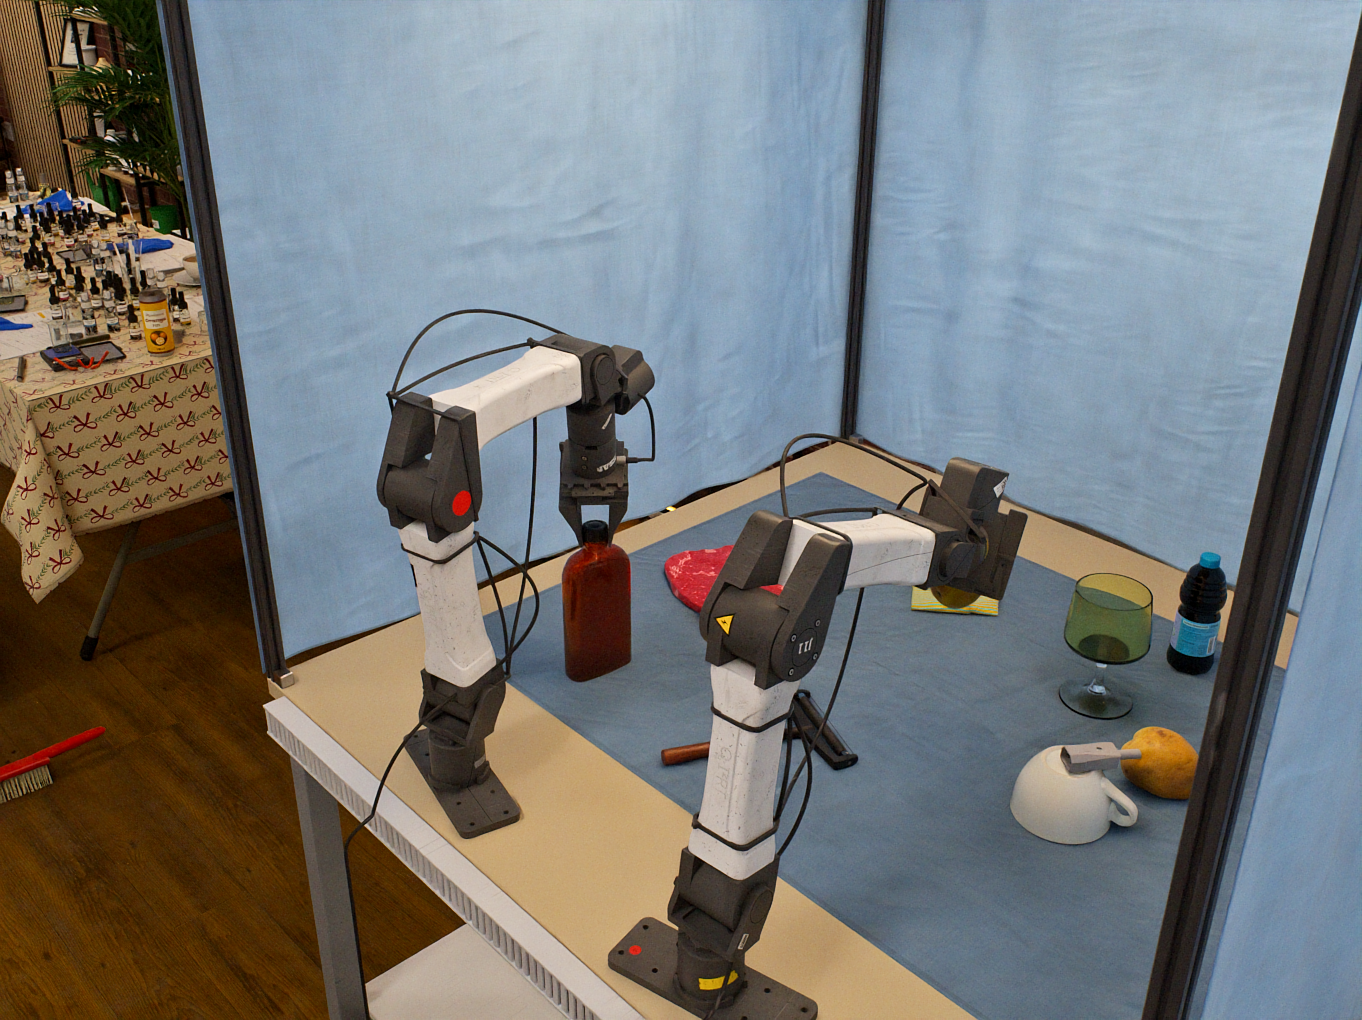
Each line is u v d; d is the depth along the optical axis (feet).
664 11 5.938
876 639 5.887
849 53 6.883
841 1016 3.991
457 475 4.300
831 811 4.835
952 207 6.901
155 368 9.570
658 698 5.466
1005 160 6.590
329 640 5.828
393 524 4.458
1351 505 2.068
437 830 4.735
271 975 7.569
